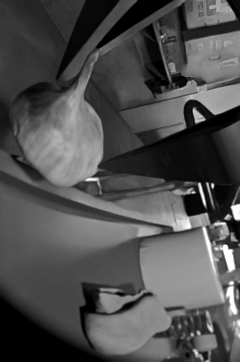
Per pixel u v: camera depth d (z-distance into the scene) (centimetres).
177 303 29.3
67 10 192.0
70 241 17.6
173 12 229.2
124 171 11.3
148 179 451.4
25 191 13.8
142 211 339.6
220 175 8.8
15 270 9.3
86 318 12.1
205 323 23.3
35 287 10.1
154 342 21.4
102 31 11.2
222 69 332.1
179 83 304.9
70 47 11.5
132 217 31.3
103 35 11.6
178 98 367.0
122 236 30.4
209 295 29.6
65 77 12.6
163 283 30.0
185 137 10.1
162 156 10.3
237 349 69.5
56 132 10.1
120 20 12.8
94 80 285.3
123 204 269.4
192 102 80.9
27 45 147.0
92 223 23.4
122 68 280.3
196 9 209.3
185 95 365.4
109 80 292.9
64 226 17.8
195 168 9.8
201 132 9.7
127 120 392.8
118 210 27.0
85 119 11.8
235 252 190.1
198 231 37.7
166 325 18.3
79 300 13.9
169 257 32.9
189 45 253.5
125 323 13.1
